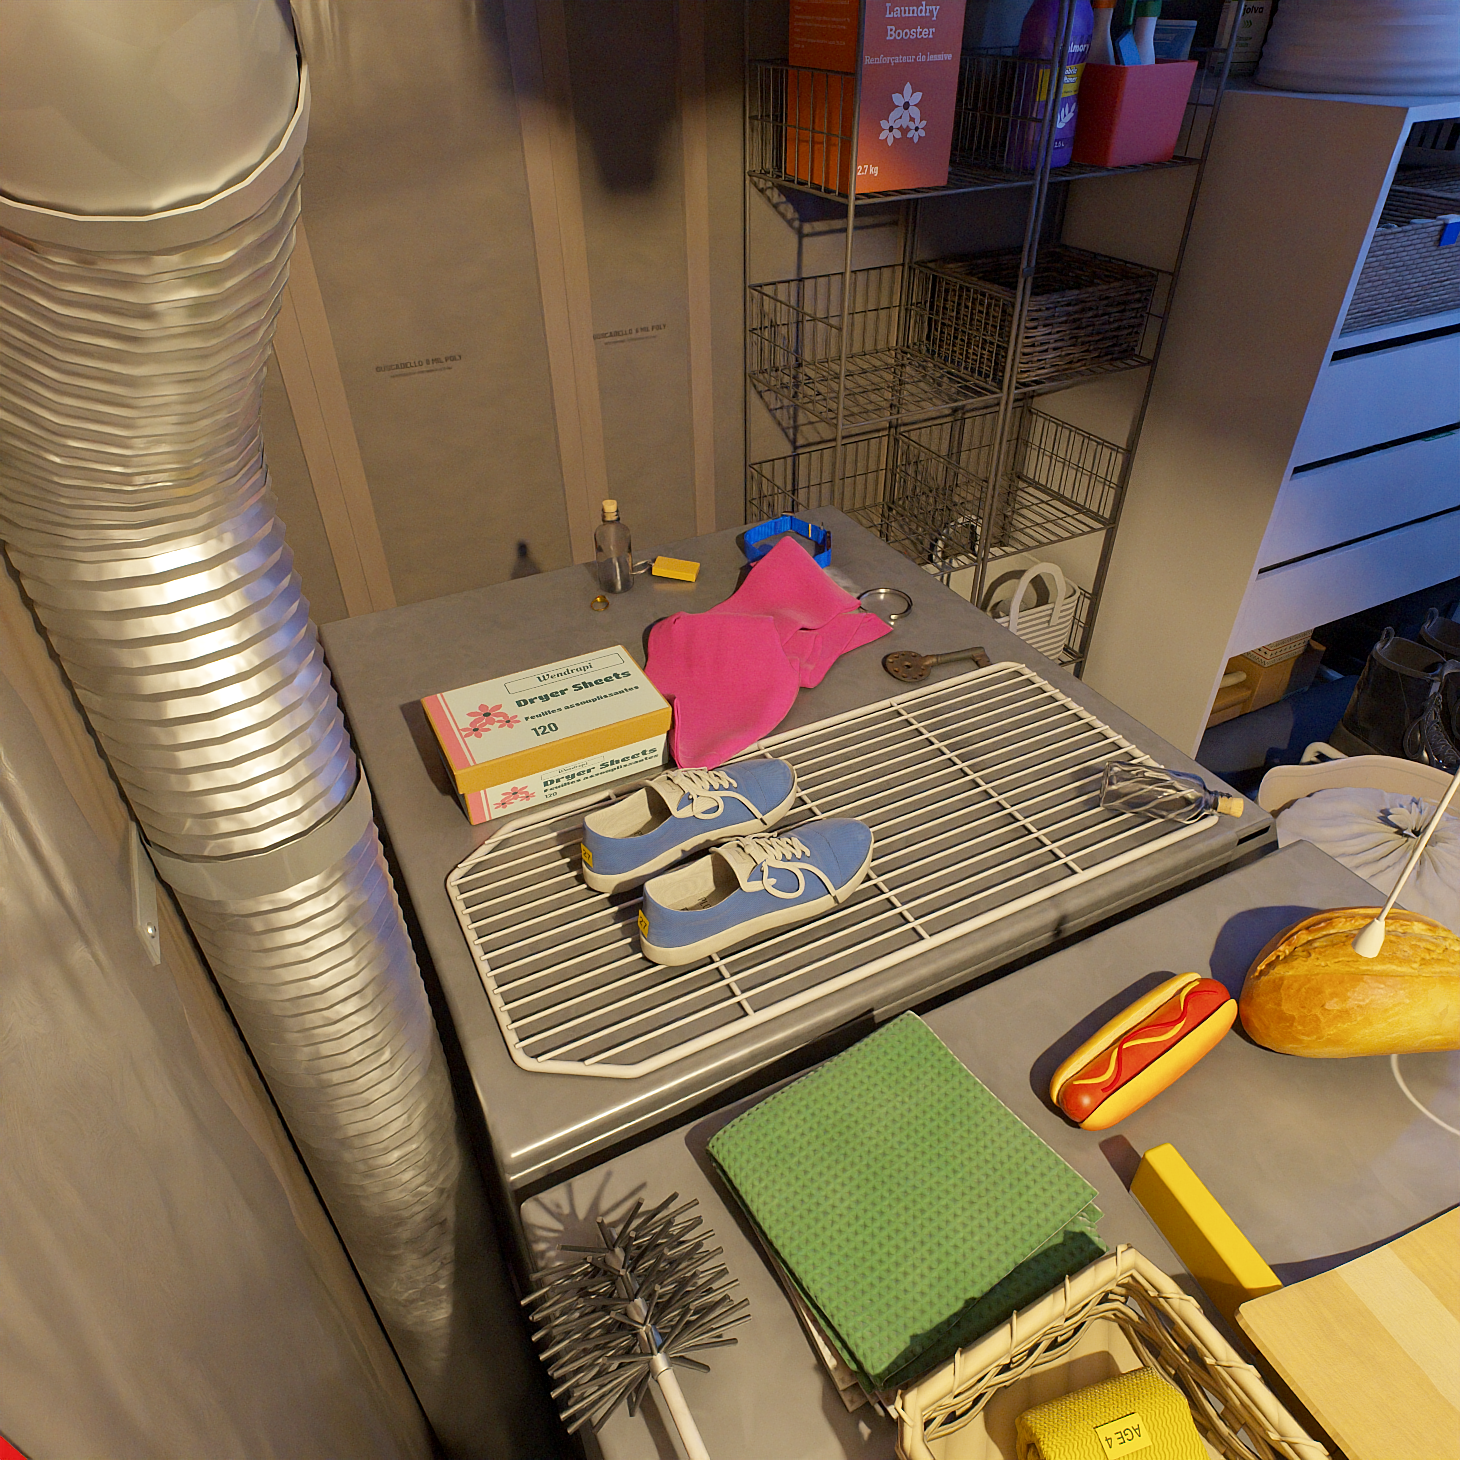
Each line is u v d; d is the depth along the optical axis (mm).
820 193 1374
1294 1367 440
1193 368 1691
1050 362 1646
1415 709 1686
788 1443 474
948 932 712
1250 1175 576
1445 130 1873
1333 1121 602
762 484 1839
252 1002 545
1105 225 1769
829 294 1698
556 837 806
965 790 846
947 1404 434
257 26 232
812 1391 491
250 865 479
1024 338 1597
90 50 206
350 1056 580
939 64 1304
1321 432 1590
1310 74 1459
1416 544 1907
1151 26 1447
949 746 894
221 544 405
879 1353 469
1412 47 1380
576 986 687
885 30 1255
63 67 209
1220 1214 518
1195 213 1610
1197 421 1713
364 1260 722
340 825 505
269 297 331
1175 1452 431
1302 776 1604
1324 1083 622
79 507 367
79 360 310
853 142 1278
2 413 339
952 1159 551
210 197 260
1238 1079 625
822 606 1051
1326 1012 597
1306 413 1541
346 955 541
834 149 1352
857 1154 554
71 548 379
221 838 471
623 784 847
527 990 685
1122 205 1727
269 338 359
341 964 544
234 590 418
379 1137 627
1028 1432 444
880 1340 475
